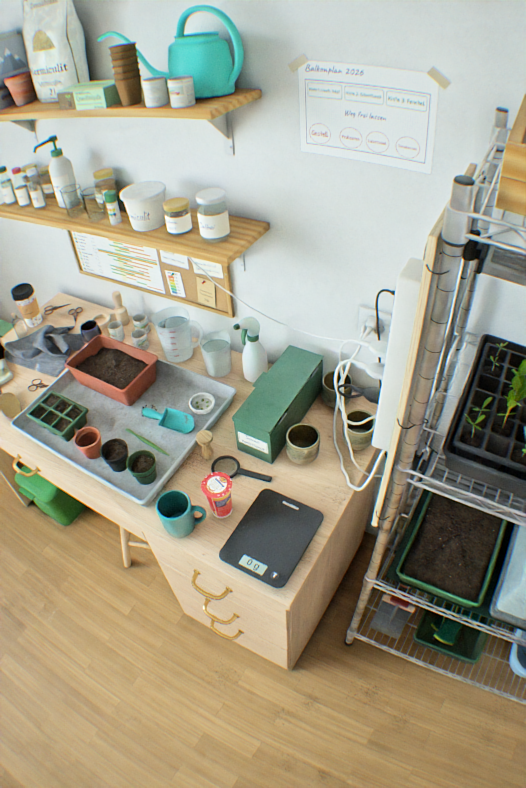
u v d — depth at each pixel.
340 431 1.342
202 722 1.446
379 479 1.677
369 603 1.713
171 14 0.952
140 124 1.221
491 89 0.748
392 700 1.445
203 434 1.259
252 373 1.470
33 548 1.961
